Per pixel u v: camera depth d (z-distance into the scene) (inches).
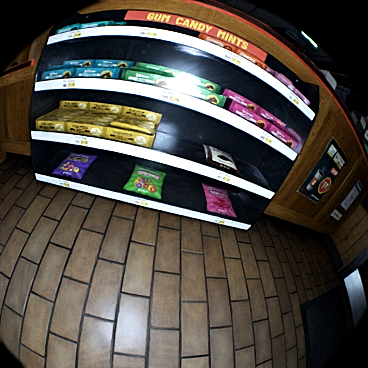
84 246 19.51
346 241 33.72
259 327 17.43
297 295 23.29
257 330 17.02
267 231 35.24
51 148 19.15
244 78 14.74
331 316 19.07
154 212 28.30
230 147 22.50
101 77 10.61
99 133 14.86
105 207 25.51
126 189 19.77
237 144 22.04
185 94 12.37
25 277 12.59
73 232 20.24
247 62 9.66
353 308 18.94
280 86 10.72
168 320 16.23
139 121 18.41
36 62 9.58
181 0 6.29
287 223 39.74
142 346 12.94
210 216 21.85
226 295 20.74
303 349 13.51
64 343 9.68
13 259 12.99
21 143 19.90
